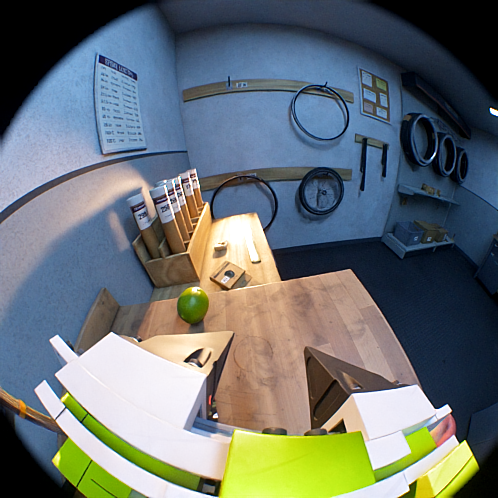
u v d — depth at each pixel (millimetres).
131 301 413
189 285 552
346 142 1180
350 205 1658
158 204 385
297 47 486
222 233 816
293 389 199
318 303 309
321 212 1565
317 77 726
